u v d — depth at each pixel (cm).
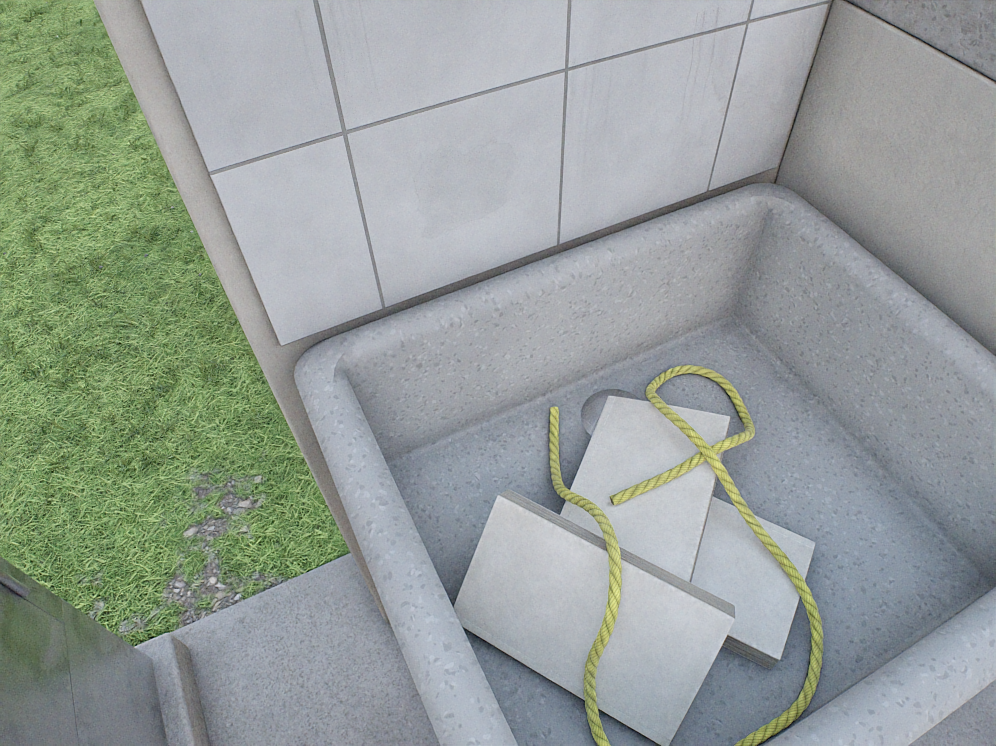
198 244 151.7
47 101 196.6
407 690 91.2
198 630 96.9
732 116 53.5
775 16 48.0
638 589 44.5
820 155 57.1
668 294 61.4
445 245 49.4
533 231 52.6
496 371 57.7
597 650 43.5
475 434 61.7
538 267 53.5
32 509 110.5
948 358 47.7
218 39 32.7
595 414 62.5
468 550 54.8
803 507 56.1
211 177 37.7
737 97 52.2
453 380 55.8
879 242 54.8
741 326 68.7
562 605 46.6
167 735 81.7
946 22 42.8
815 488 57.2
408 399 54.9
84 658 69.6
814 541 54.2
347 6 34.4
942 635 35.5
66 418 122.2
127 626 97.9
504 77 41.7
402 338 50.1
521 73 42.0
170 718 83.0
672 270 59.0
